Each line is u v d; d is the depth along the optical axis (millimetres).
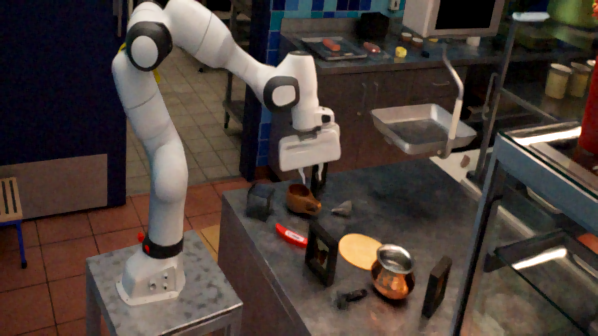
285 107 1654
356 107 3769
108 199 3688
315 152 1746
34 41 3147
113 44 3364
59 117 3355
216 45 1557
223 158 4478
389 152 4073
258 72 1737
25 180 3382
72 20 3207
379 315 1762
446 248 2120
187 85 5521
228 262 2181
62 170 3471
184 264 1957
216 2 8020
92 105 3426
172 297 1805
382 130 2207
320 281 1846
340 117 3729
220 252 2248
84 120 3433
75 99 3365
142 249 1792
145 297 1787
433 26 1949
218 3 7996
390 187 2424
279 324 1829
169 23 1522
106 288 1809
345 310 1755
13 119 3232
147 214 3723
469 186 2515
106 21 3300
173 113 4979
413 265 1812
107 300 1768
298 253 1947
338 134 1757
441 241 2152
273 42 3955
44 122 3322
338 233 2083
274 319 1859
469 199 2449
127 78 1563
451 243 2152
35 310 2920
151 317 1738
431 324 1770
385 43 4131
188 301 1816
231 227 2128
